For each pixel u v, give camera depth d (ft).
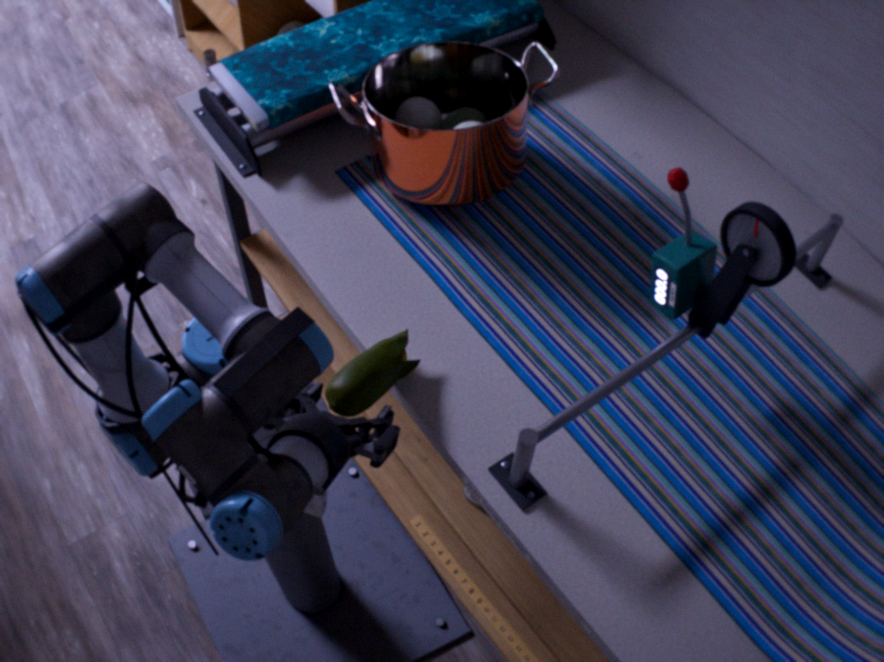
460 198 3.906
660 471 3.244
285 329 2.400
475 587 5.115
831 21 3.510
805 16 3.635
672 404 3.433
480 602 5.055
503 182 3.956
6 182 8.109
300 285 5.261
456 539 5.331
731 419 3.392
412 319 3.668
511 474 3.130
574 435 3.337
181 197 7.968
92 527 5.878
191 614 5.527
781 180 4.299
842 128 3.795
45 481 6.079
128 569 5.697
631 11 4.706
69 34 9.806
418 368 3.517
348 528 5.957
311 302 5.183
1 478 6.059
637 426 3.367
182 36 9.669
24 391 6.571
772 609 2.879
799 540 3.052
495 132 3.685
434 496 4.428
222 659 5.303
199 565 5.721
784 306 3.765
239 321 2.399
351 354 4.960
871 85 3.496
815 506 3.142
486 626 4.976
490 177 3.871
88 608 5.478
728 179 4.279
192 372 3.019
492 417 3.385
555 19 5.125
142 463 2.888
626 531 3.092
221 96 4.317
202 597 5.573
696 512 3.135
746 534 3.075
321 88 4.139
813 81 3.810
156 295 7.233
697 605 2.905
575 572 2.991
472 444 3.308
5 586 5.501
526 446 2.886
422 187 3.872
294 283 5.270
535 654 4.852
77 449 6.274
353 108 4.517
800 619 2.838
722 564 3.000
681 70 4.613
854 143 3.772
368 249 3.902
